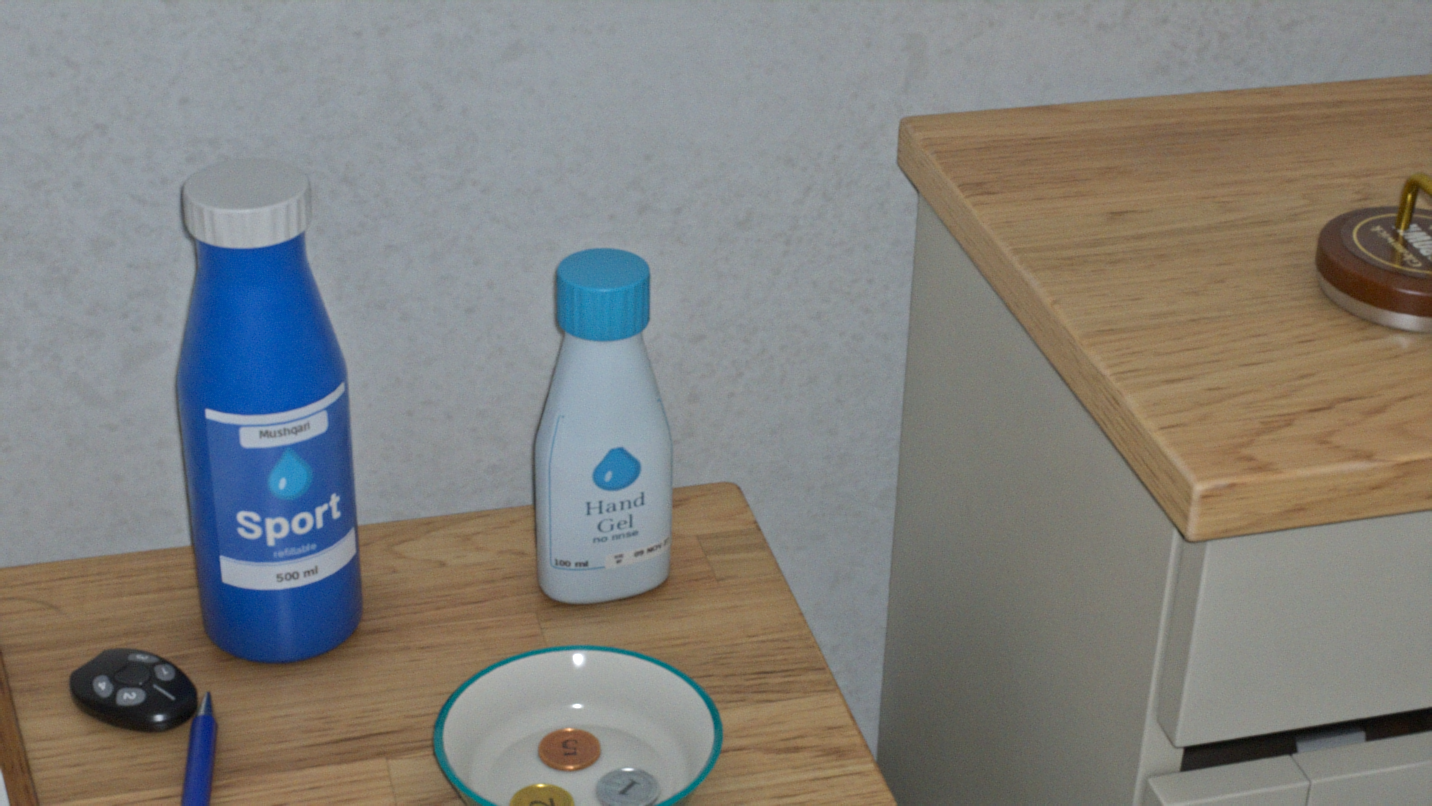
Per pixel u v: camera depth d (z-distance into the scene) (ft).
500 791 2.922
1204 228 3.070
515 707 3.022
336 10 3.131
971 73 3.427
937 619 3.572
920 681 3.690
